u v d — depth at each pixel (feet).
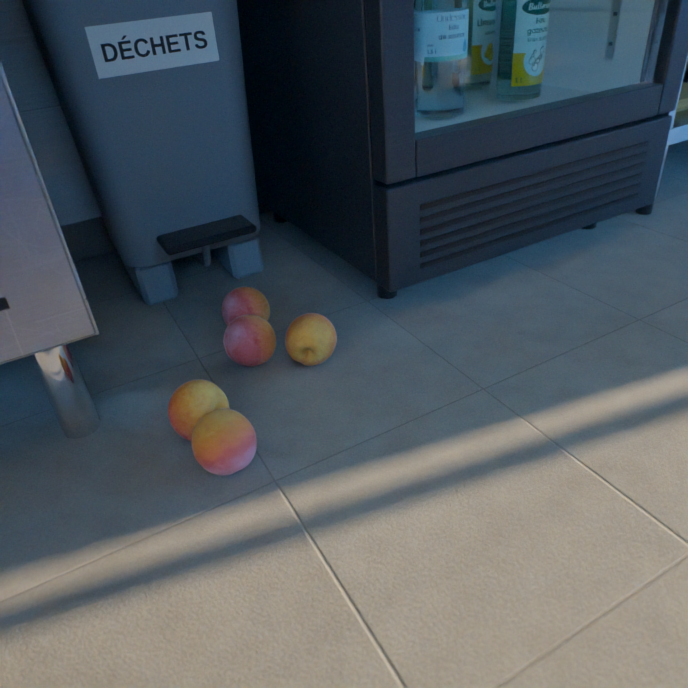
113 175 2.897
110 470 2.240
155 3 2.608
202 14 2.720
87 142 2.811
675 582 1.652
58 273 1.871
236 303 2.858
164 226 3.141
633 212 3.942
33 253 1.807
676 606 1.592
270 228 4.255
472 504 1.953
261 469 2.176
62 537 1.980
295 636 1.614
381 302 3.178
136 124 2.821
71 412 2.343
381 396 2.485
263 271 3.642
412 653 1.547
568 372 2.515
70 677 1.568
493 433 2.234
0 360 1.908
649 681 1.436
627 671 1.460
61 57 2.573
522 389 2.444
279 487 2.092
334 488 2.066
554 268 3.345
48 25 2.499
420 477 2.075
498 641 1.554
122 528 1.992
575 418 2.265
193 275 3.680
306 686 1.498
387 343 2.829
